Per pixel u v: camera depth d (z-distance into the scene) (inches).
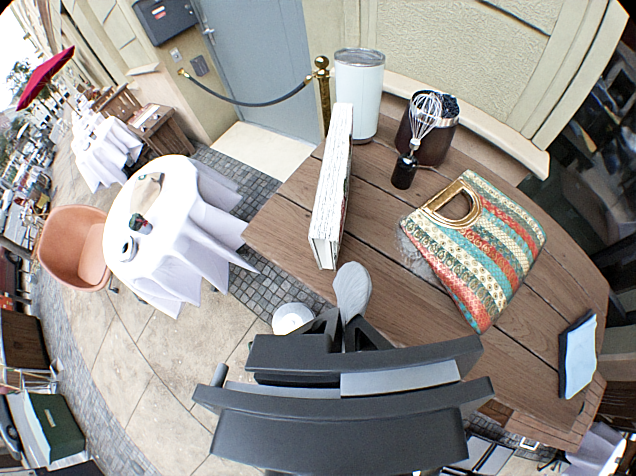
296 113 57.97
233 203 42.64
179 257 28.19
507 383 10.79
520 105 11.84
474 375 11.71
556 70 6.04
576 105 6.54
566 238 13.70
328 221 9.95
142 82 50.80
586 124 25.49
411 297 14.46
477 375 11.66
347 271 5.48
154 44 30.56
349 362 2.59
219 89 60.64
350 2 12.50
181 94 50.34
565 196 41.28
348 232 16.78
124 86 53.68
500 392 10.66
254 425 2.09
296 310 42.04
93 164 50.33
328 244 11.13
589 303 10.68
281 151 67.84
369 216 16.92
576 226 37.36
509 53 8.39
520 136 14.10
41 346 47.31
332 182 10.65
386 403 2.00
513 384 10.61
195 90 53.43
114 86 81.55
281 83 48.98
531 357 11.00
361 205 17.32
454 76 14.43
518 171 16.71
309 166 19.25
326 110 38.42
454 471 26.49
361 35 16.32
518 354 11.43
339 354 2.72
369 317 14.35
